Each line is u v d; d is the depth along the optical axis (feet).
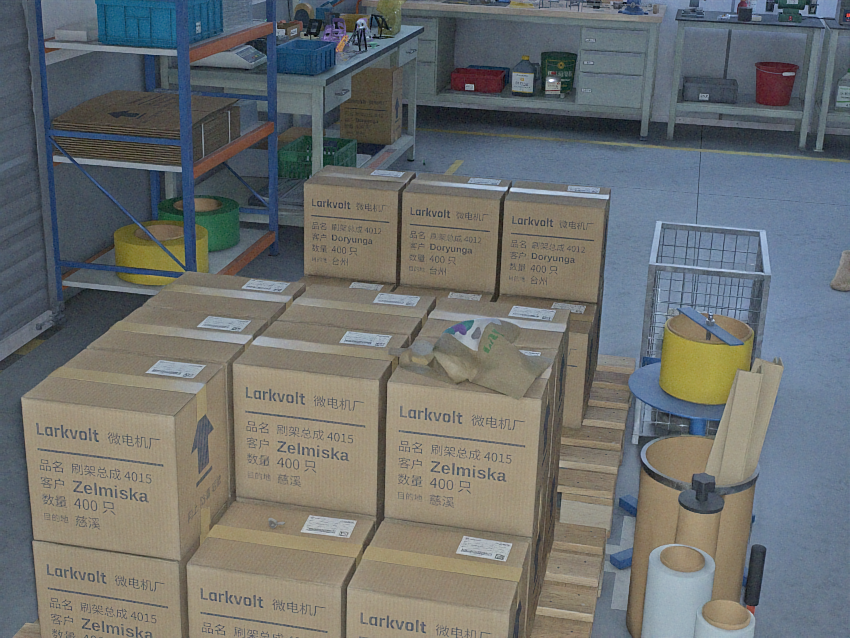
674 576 7.589
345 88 19.396
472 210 12.624
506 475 8.124
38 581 8.125
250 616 7.847
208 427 8.081
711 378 10.189
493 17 27.173
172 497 7.686
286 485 8.521
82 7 16.224
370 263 13.053
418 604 7.544
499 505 8.209
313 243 13.116
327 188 12.877
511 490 8.152
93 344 8.528
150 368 8.155
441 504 8.302
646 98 27.036
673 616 7.677
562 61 28.316
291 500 8.551
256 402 8.356
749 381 8.783
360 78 23.454
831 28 26.010
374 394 8.139
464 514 8.289
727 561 9.256
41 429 7.724
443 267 12.893
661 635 7.755
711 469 9.122
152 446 7.596
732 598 9.440
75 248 16.713
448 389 8.008
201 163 15.481
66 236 16.433
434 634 7.593
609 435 12.093
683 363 10.243
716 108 27.132
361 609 7.647
